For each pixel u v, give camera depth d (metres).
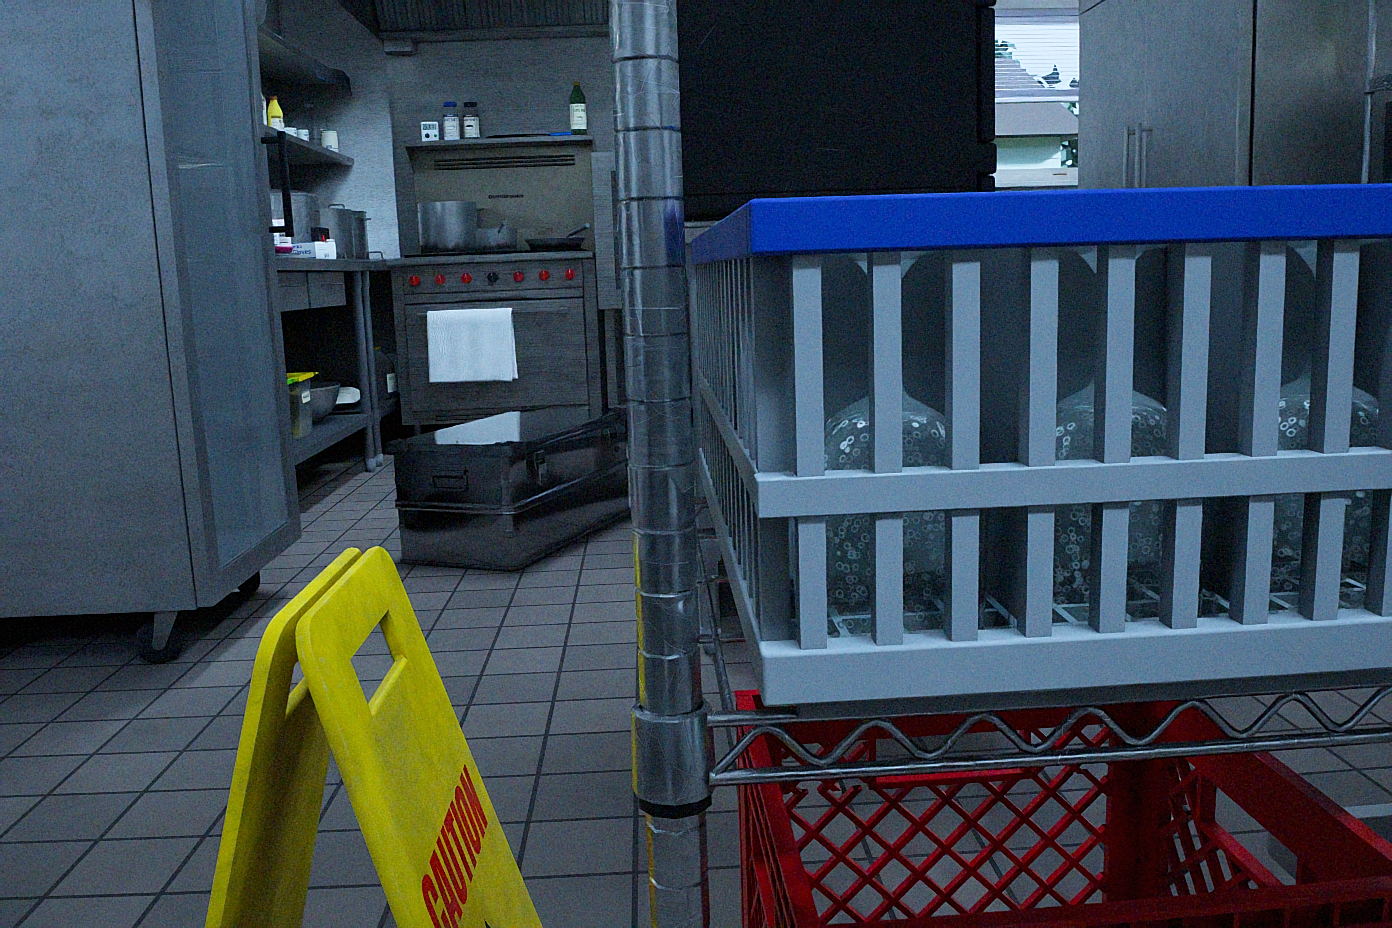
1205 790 0.777
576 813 1.679
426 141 5.373
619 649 2.412
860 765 0.458
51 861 1.571
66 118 2.172
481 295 4.979
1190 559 0.423
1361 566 0.569
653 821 0.462
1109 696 0.446
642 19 0.405
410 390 5.042
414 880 0.654
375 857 0.625
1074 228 0.398
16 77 2.154
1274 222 0.401
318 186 5.663
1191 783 0.799
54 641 2.586
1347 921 0.552
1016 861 0.883
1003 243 0.398
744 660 2.316
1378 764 1.721
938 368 0.512
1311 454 0.418
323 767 0.834
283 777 0.705
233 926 0.654
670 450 0.433
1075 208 0.397
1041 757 0.461
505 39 5.587
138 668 2.384
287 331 5.492
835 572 0.526
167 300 2.243
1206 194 0.398
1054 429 0.412
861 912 1.391
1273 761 0.695
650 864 0.471
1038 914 0.543
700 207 2.181
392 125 5.628
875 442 0.410
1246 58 3.379
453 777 0.792
